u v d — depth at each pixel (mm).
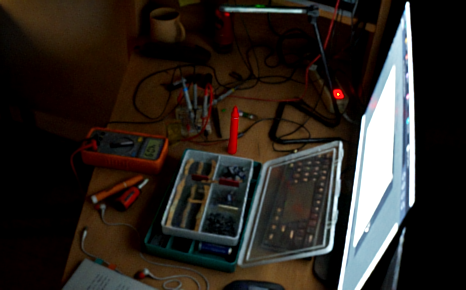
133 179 1083
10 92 2109
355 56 1533
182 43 1573
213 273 928
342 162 1185
